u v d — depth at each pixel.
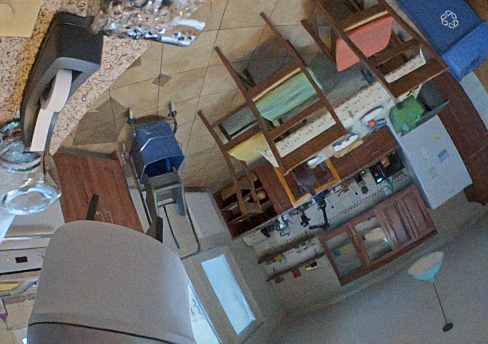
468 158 3.009
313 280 4.318
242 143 2.114
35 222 1.217
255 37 1.748
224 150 2.180
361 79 3.216
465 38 1.354
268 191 4.123
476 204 3.329
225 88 2.172
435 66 1.084
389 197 3.675
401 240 3.539
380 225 3.688
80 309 0.077
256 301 3.866
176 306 0.108
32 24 0.173
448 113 3.144
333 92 3.223
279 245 4.583
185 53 1.599
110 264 0.098
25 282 1.039
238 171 4.407
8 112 0.263
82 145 1.871
